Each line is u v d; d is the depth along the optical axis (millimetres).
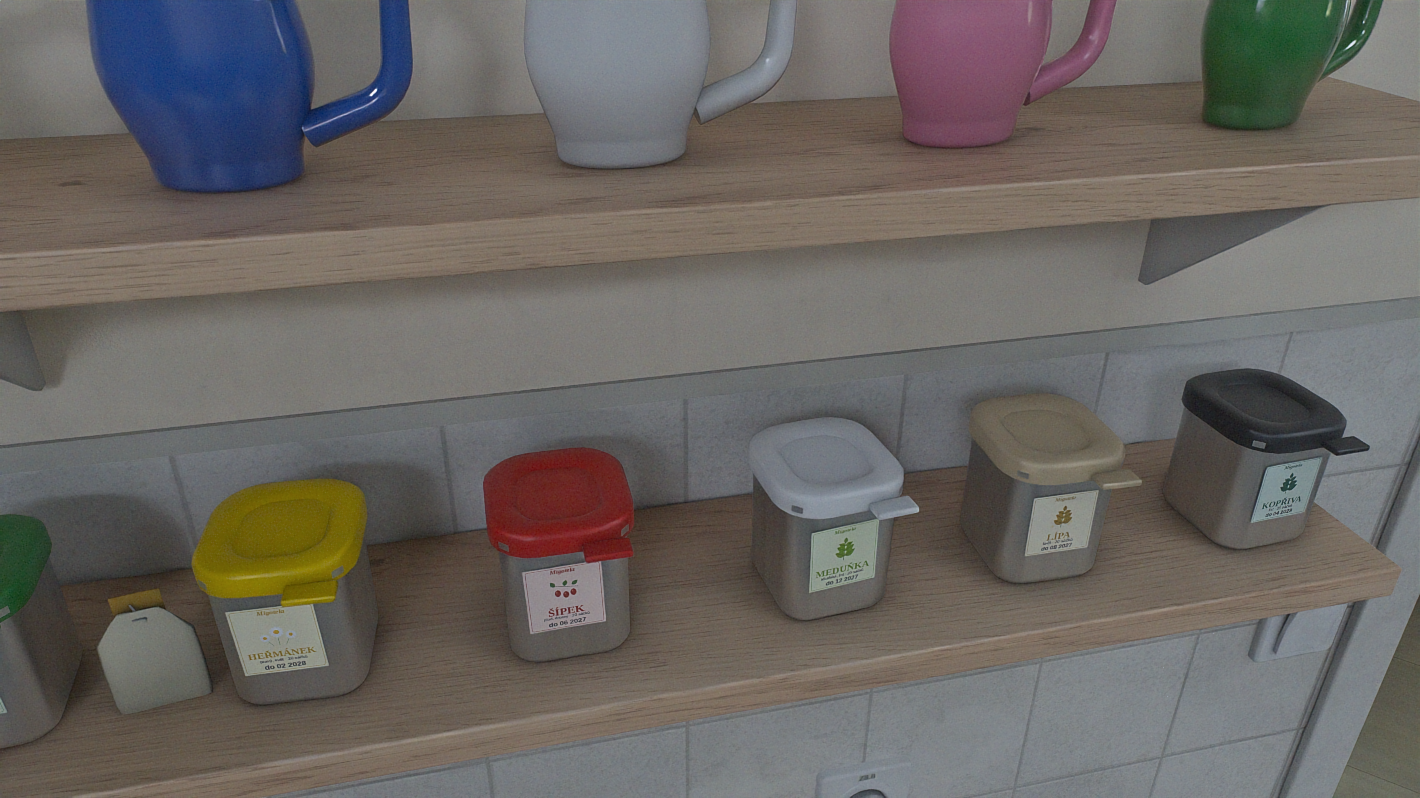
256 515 517
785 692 546
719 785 824
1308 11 482
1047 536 588
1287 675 938
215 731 503
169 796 481
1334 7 488
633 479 666
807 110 548
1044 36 468
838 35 562
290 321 564
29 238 367
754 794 839
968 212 437
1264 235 696
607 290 600
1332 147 490
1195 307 711
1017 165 459
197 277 373
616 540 509
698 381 639
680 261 603
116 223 382
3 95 481
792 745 822
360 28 504
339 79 513
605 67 419
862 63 573
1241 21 486
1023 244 654
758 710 794
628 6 410
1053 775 924
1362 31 538
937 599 595
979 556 631
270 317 560
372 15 503
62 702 507
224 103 392
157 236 370
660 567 619
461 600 591
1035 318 683
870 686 560
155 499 594
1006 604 591
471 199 410
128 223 382
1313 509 678
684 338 627
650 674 540
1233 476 616
